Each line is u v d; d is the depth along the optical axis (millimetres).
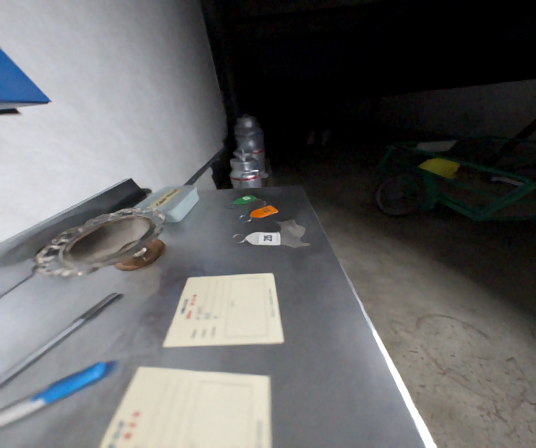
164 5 773
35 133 310
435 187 1023
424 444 115
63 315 217
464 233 1210
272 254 277
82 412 142
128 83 535
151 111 636
